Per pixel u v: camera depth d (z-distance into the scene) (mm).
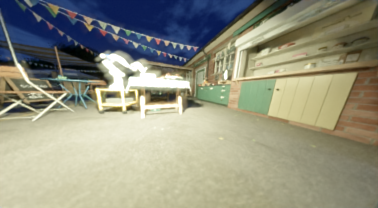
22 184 336
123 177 373
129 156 489
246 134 777
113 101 1295
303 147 613
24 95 1469
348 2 752
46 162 436
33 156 471
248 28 1495
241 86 1630
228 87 1991
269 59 1674
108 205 283
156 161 460
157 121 1034
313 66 957
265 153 542
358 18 861
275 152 554
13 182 342
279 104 1136
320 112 854
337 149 601
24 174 374
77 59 4176
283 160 490
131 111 1455
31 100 1523
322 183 370
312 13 853
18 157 462
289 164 464
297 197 318
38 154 486
